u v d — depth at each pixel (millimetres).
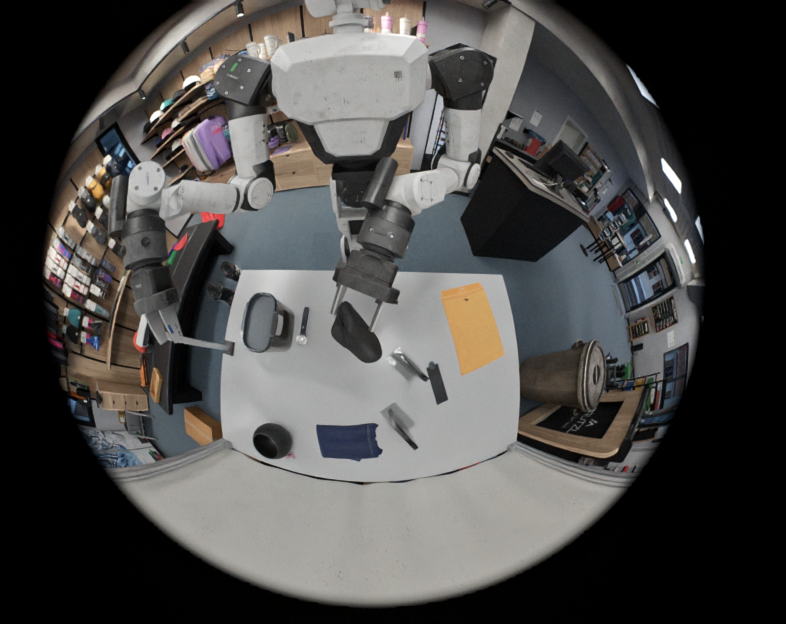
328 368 488
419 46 80
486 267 1507
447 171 325
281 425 377
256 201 298
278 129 1262
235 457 241
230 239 1630
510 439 321
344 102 169
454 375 477
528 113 1100
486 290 620
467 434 367
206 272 1385
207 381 895
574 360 493
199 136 767
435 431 386
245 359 472
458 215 1829
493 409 401
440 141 1474
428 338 538
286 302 583
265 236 1631
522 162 825
